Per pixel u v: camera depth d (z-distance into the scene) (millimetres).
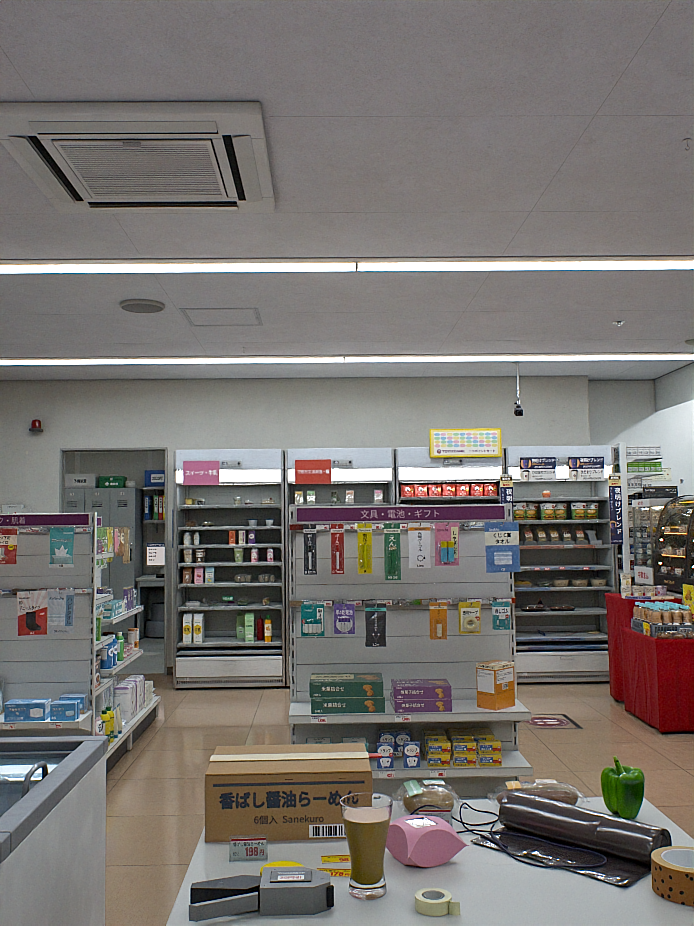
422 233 4147
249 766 1672
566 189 3620
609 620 6653
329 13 2354
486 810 1776
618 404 8479
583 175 3476
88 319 5780
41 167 3209
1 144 3133
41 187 3415
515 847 1562
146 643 10111
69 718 4133
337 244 4295
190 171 3267
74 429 8091
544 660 7257
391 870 1474
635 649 5913
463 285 5062
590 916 1293
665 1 2318
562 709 6283
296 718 3250
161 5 2309
